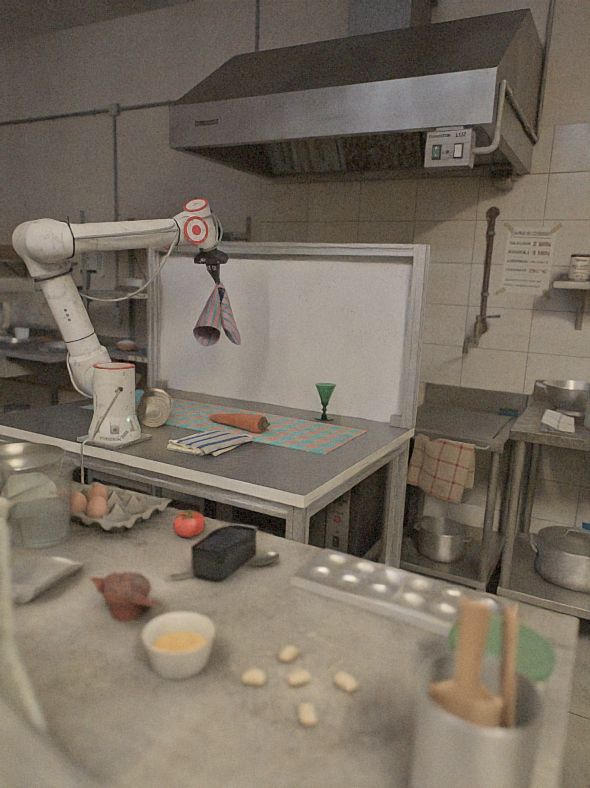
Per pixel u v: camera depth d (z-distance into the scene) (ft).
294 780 1.935
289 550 3.576
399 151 9.199
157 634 2.557
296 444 5.833
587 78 8.258
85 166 12.807
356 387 7.112
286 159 10.043
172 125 7.973
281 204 10.730
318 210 10.412
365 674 2.474
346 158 9.567
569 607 7.292
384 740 2.121
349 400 7.176
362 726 2.183
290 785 1.915
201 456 5.344
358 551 8.296
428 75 6.349
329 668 2.502
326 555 3.408
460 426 8.431
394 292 6.686
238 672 2.451
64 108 12.832
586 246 8.558
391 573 3.252
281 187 10.678
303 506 4.494
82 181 12.913
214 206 11.433
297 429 6.419
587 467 9.006
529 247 8.907
